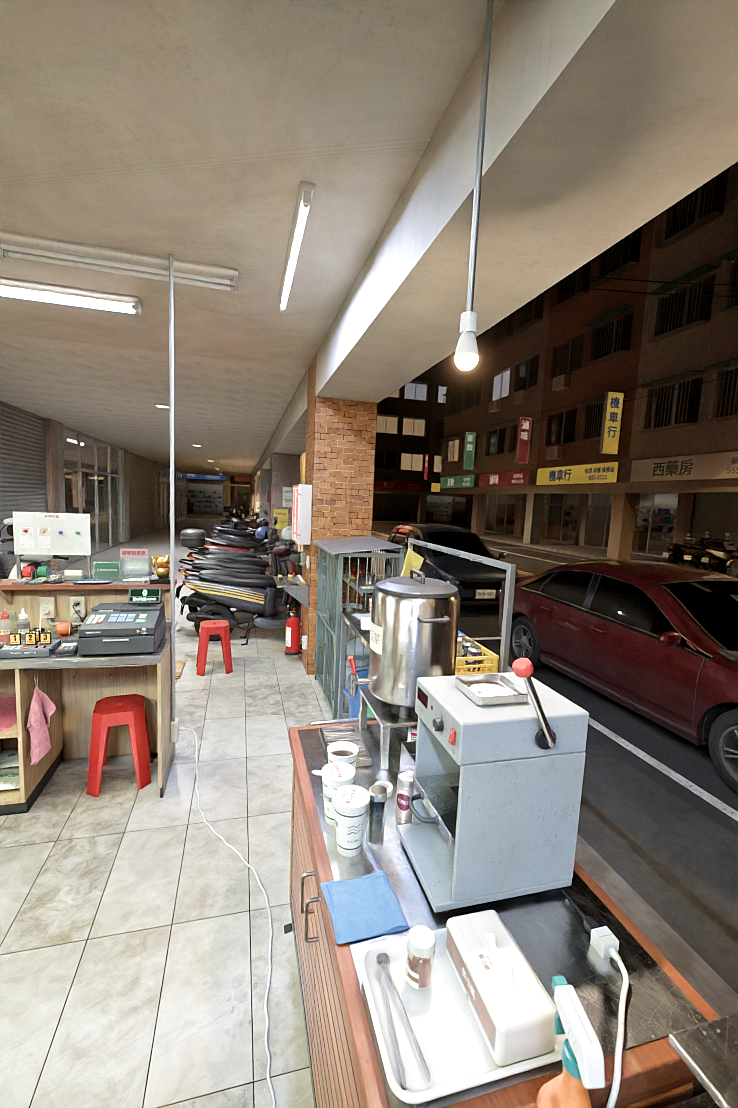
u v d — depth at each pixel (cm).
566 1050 58.3
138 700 284.0
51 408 793.9
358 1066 71.9
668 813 305.6
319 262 262.7
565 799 102.1
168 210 220.6
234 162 186.8
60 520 283.2
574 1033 56.9
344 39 134.9
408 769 139.4
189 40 137.2
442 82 147.2
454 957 85.1
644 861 262.5
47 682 270.9
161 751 258.5
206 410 745.9
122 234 243.1
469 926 87.0
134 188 205.6
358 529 456.5
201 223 230.0
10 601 277.5
